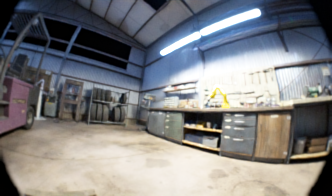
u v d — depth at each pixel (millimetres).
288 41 1027
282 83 1237
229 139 1410
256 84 1629
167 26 4394
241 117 1336
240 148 1230
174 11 3503
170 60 4206
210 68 2723
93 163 927
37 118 1638
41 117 1901
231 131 1417
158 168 1126
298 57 876
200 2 2801
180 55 3770
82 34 3487
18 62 593
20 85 578
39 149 618
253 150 1075
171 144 2249
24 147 421
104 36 4321
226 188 640
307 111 706
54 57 2646
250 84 1736
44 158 543
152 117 3152
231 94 2061
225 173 917
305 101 536
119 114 3926
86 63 3679
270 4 988
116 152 1430
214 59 2653
